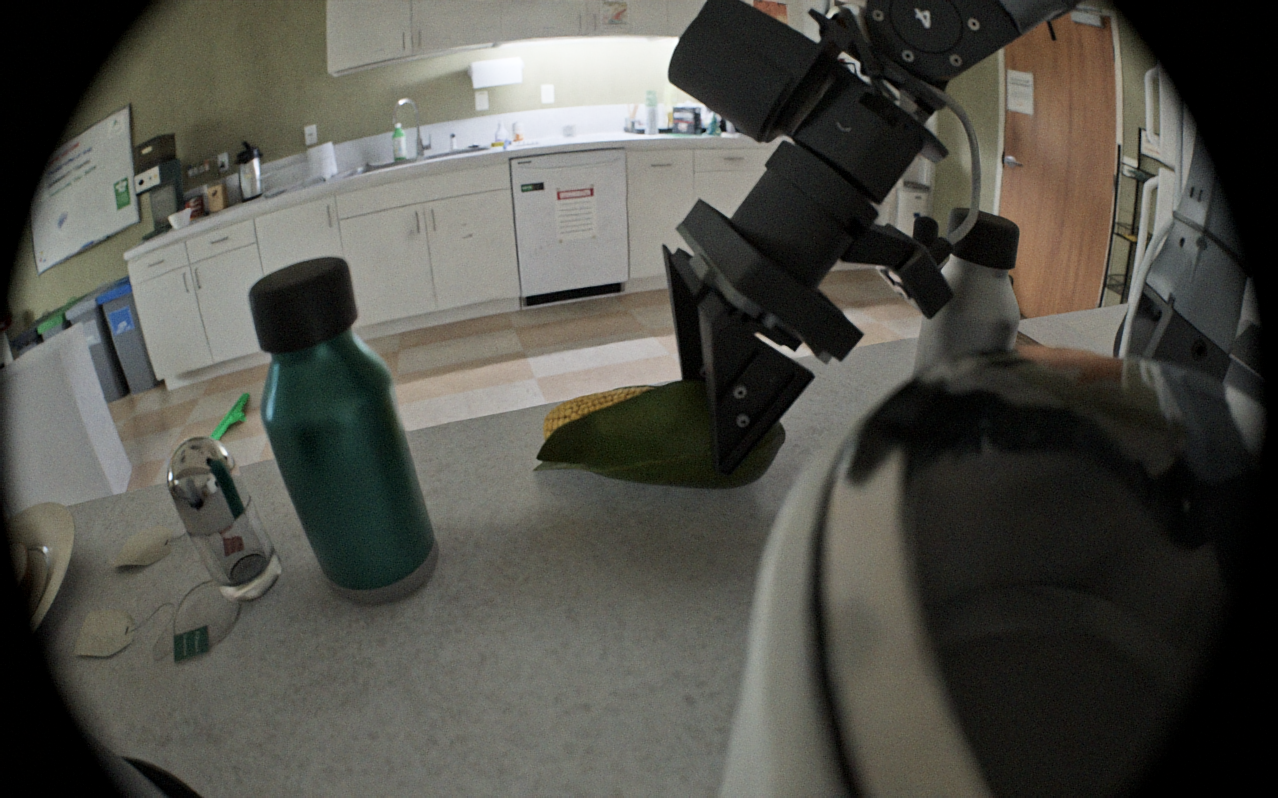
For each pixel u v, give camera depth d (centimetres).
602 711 22.6
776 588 9.0
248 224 238.0
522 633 26.4
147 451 207.3
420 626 26.5
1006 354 13.6
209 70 225.3
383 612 27.1
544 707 22.7
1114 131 196.8
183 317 243.7
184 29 200.4
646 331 289.9
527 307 322.7
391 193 260.3
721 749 20.6
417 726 21.4
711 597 28.1
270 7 221.6
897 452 10.0
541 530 32.8
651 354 266.9
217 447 24.7
